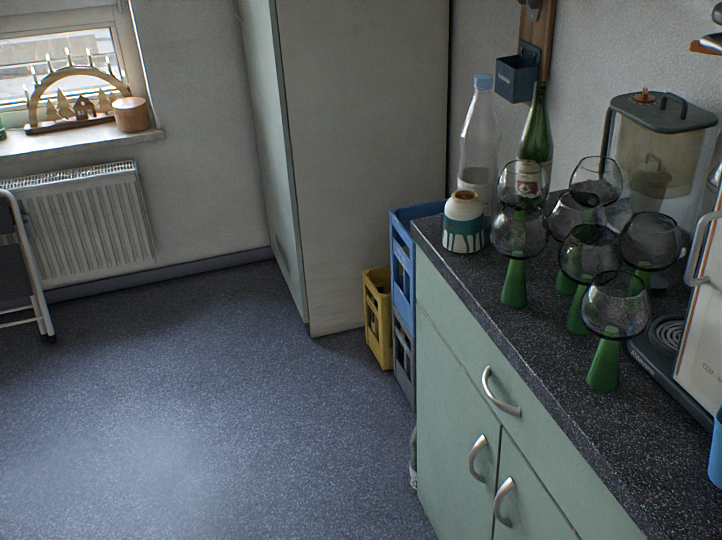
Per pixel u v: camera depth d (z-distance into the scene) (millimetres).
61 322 2732
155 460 2127
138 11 2416
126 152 2641
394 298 2185
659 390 997
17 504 2017
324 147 2214
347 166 2272
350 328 2610
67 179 2502
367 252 2463
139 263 2742
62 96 2638
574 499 1018
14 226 2447
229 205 2876
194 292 2862
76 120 2676
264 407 2293
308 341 2566
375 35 2086
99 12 2591
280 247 2717
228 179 2818
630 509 863
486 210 1366
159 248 2876
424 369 1579
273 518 1934
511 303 1170
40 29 2567
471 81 2111
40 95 2591
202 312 2745
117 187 2570
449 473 1560
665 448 910
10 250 2458
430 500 1755
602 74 1507
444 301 1365
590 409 972
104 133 2620
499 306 1178
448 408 1475
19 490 2059
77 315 2766
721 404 832
